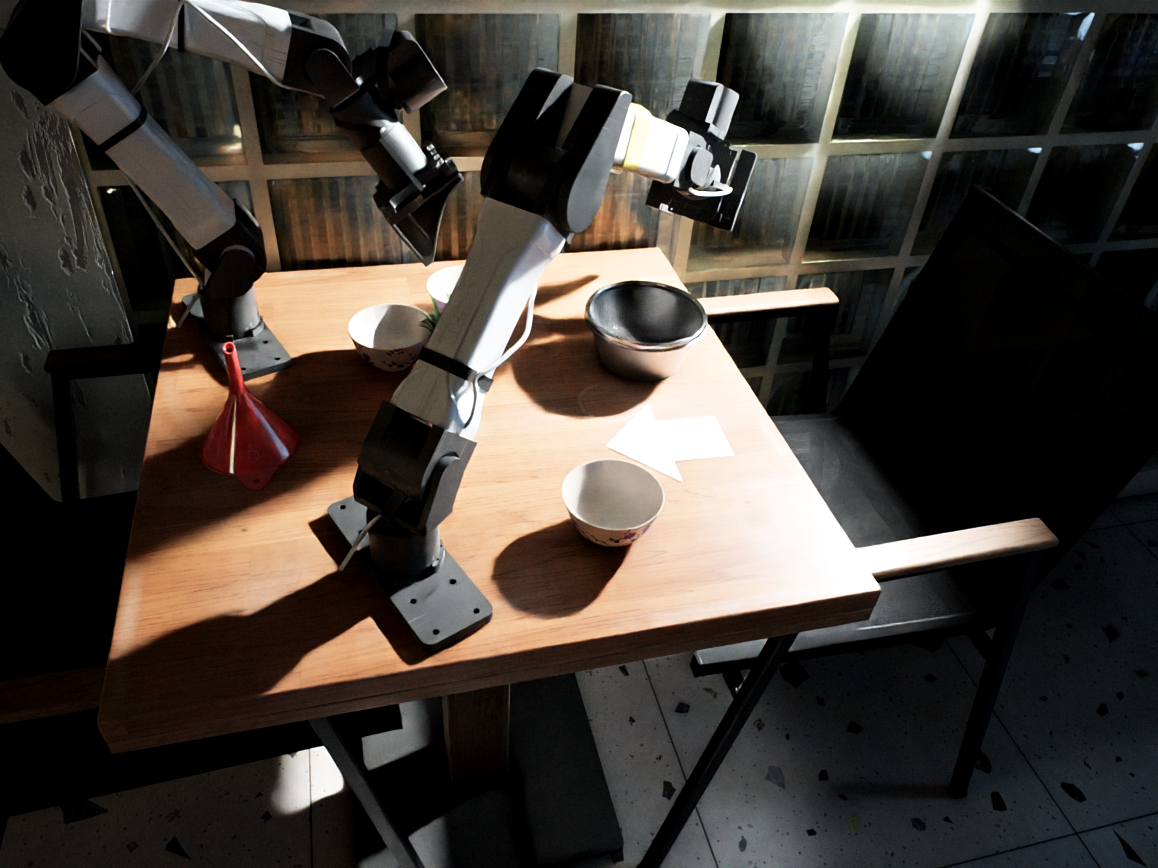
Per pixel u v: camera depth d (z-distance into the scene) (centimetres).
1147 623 181.6
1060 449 117.9
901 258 149.5
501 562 83.9
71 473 129.8
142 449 135.4
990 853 142.3
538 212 73.9
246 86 107.5
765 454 98.5
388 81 94.8
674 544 87.1
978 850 142.5
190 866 132.9
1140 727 162.3
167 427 95.6
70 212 111.2
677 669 165.6
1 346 119.8
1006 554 103.0
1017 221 127.4
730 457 97.8
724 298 142.2
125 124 89.2
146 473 90.0
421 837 136.4
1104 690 168.1
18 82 82.2
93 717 103.6
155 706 70.0
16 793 96.1
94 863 132.4
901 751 155.4
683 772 149.7
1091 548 197.4
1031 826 146.2
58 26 80.5
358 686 73.6
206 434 95.1
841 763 152.9
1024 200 148.2
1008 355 127.3
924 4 122.4
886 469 146.8
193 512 86.3
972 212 134.9
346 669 73.7
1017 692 166.5
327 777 145.0
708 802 145.9
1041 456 120.5
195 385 101.4
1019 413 124.6
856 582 84.8
